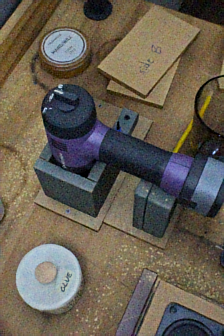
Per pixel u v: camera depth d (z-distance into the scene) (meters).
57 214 0.591
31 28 0.695
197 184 0.410
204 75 0.687
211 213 0.428
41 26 0.724
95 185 0.496
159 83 0.667
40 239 0.576
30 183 0.611
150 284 0.518
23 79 0.688
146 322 0.412
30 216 0.590
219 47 0.710
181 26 0.700
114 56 0.675
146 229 0.553
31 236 0.578
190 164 0.422
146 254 0.566
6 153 0.632
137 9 0.748
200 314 0.419
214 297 0.541
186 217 0.587
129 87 0.654
